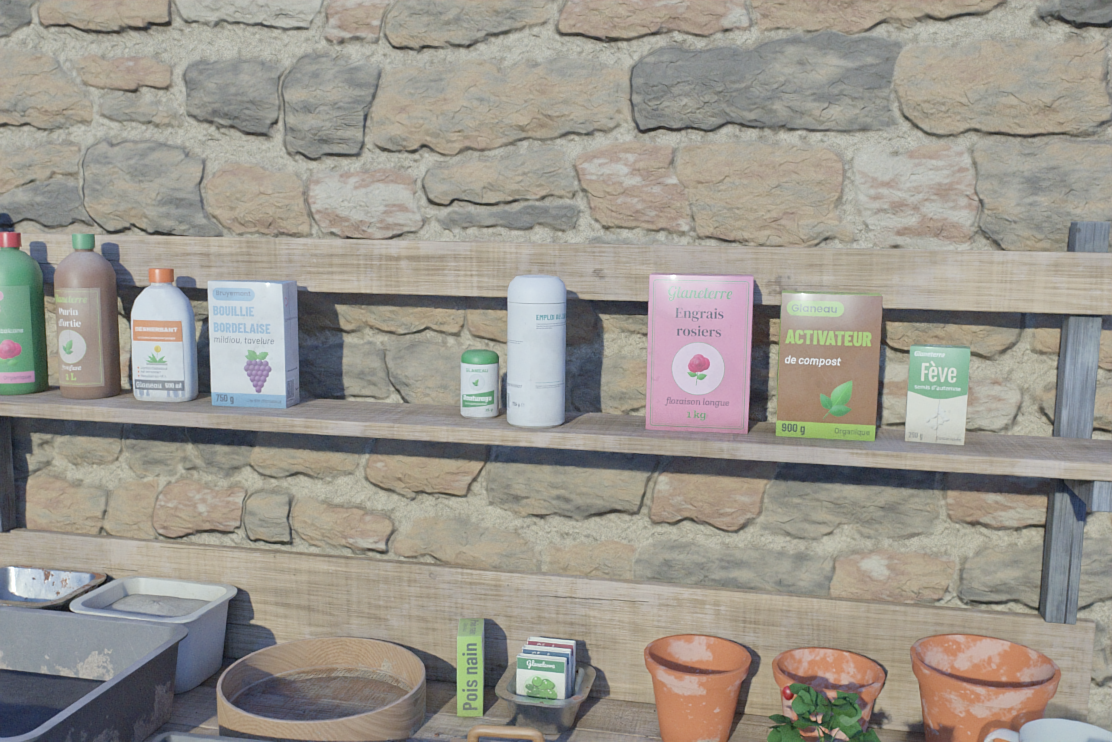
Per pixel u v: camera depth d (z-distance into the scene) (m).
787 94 1.534
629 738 1.555
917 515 1.586
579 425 1.500
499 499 1.721
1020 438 1.446
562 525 1.710
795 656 1.558
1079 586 1.542
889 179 1.524
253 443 1.798
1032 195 1.477
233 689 1.633
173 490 1.842
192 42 1.736
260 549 1.786
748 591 1.614
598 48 1.596
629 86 1.579
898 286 1.463
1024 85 1.462
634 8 1.562
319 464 1.780
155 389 1.639
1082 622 1.509
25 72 1.794
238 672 1.644
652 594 1.638
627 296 1.545
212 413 1.558
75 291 1.628
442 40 1.638
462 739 1.513
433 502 1.752
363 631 1.753
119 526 1.875
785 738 1.312
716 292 1.435
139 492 1.863
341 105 1.673
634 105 1.581
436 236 1.690
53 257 1.739
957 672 1.526
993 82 1.472
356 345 1.741
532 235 1.657
